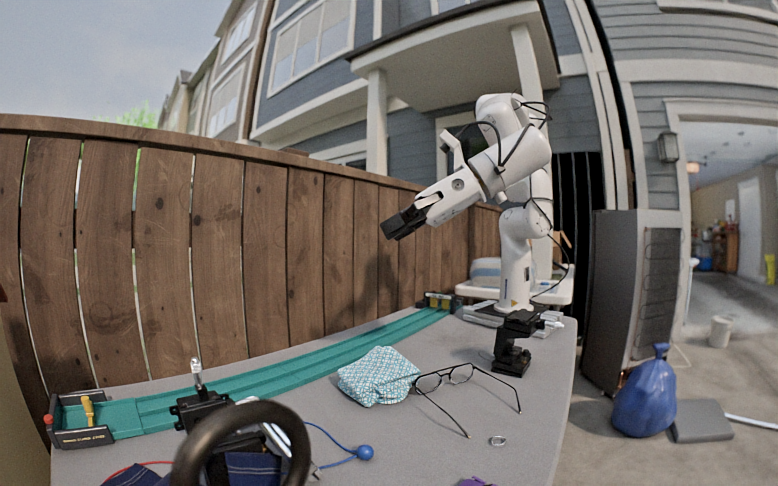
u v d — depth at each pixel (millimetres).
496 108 454
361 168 3960
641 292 1113
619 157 2009
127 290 472
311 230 917
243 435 228
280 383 459
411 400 430
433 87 2701
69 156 352
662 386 766
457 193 423
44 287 303
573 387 1434
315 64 4004
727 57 1035
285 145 5162
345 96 3622
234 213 705
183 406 246
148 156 512
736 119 1154
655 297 1108
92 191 406
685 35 1334
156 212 536
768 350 676
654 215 1151
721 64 1108
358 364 477
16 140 232
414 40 1984
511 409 374
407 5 3507
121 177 462
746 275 2725
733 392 632
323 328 963
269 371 500
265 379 453
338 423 360
